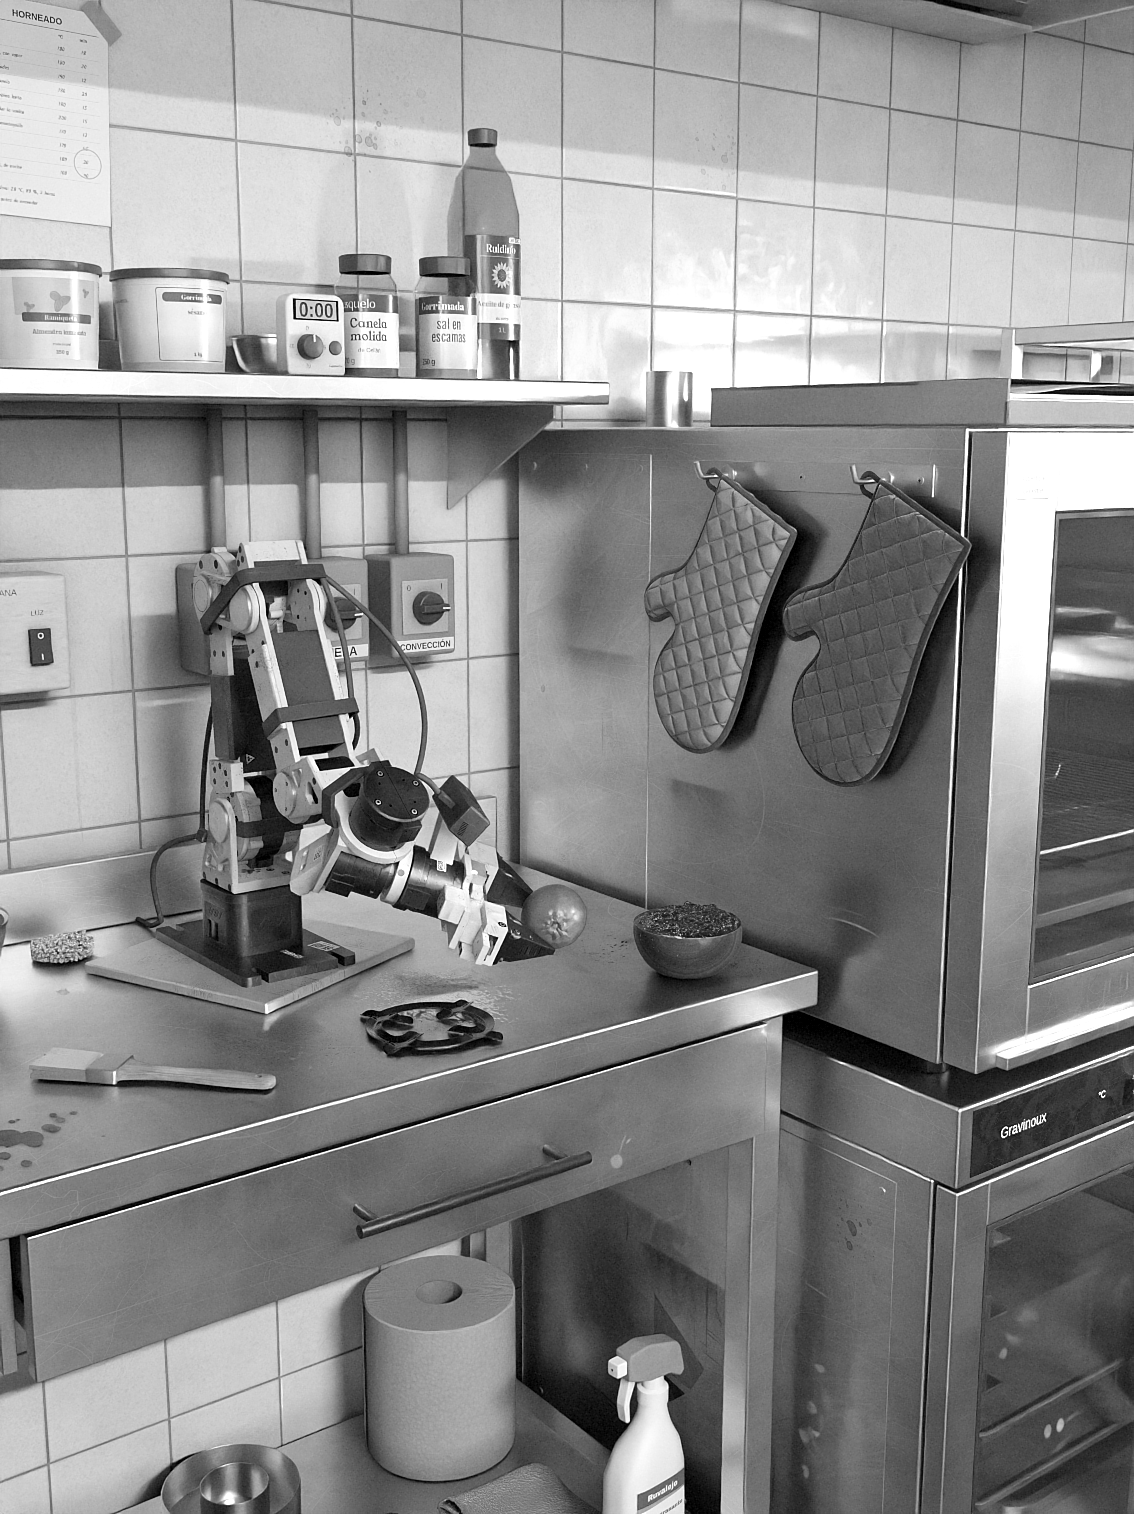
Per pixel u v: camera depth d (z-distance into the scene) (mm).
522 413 1905
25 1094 1379
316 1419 2149
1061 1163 1718
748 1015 1649
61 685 1717
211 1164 1305
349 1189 1396
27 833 1795
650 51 2135
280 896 1687
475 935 1488
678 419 2066
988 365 2625
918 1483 1705
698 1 2170
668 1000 1609
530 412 1892
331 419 1942
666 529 1847
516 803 2191
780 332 2348
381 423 1980
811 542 1671
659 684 1836
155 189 1772
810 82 2309
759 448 1715
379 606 1968
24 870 1779
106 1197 1254
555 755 2063
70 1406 1932
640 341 2198
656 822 1921
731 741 1801
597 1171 1566
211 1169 1306
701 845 1861
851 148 2375
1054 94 2622
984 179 2554
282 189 1859
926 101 2451
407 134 1943
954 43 2468
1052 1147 1704
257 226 1848
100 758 1832
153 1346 1987
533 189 2060
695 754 1852
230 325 1846
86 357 1585
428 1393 1984
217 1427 2058
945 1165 1622
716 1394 1951
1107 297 2782
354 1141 1395
